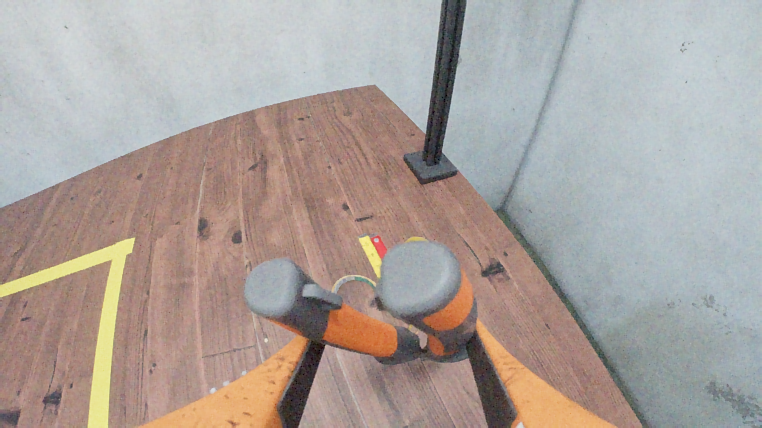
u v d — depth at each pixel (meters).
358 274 0.287
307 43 0.548
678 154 0.519
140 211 0.336
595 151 0.821
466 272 0.290
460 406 0.197
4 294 0.206
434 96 0.317
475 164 1.107
